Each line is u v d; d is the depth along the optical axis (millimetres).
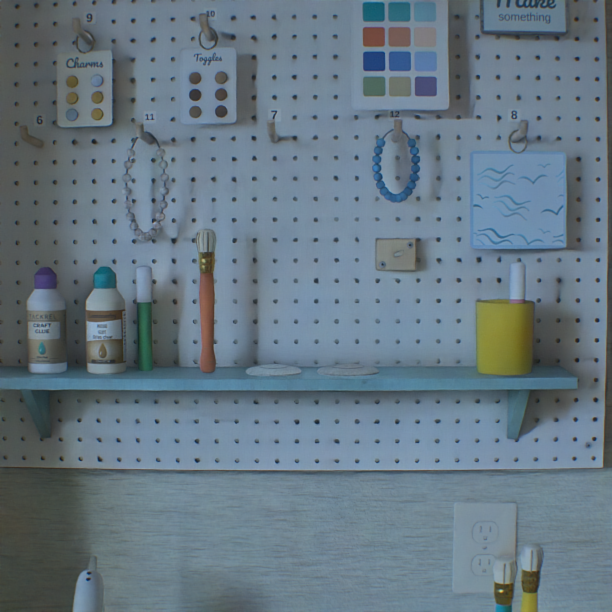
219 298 1467
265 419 1478
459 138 1460
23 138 1380
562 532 1499
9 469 1519
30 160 1460
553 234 1413
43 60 1449
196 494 1512
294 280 1483
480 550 1500
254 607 1523
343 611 1519
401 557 1509
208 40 1436
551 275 1449
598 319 1456
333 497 1506
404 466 1477
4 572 1531
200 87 1416
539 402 1463
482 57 1429
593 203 1439
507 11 1389
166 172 1455
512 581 1252
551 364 1459
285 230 1456
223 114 1415
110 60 1417
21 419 1494
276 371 1384
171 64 1443
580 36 1422
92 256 1468
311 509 1508
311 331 1466
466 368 1439
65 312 1418
